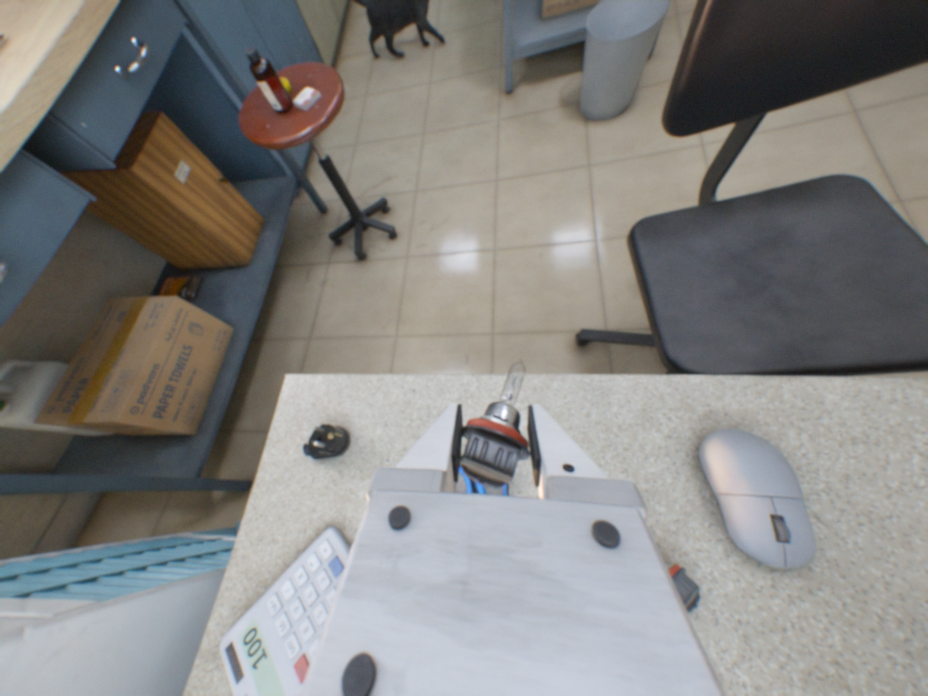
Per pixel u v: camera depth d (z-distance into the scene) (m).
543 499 0.093
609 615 0.071
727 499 0.326
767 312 0.686
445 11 2.237
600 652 0.067
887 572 0.315
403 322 1.413
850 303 0.665
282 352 1.488
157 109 1.543
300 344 1.485
